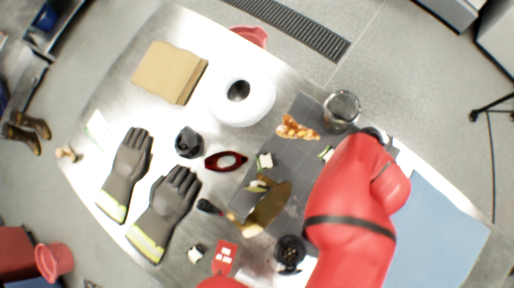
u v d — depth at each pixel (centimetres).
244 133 66.6
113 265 152.3
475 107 143.3
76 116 175.5
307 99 66.1
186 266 62.4
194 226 64.0
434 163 141.7
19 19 123.9
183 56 68.3
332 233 24.2
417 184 59.2
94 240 156.9
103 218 67.1
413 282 54.8
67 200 164.7
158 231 62.5
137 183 67.6
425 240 56.5
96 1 197.0
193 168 66.5
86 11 196.6
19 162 179.2
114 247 154.4
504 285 116.0
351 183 26.2
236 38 71.4
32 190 171.5
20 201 172.2
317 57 160.6
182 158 67.3
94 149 71.1
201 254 61.5
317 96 66.2
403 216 58.4
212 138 67.3
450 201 57.1
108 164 69.7
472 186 135.4
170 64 68.5
